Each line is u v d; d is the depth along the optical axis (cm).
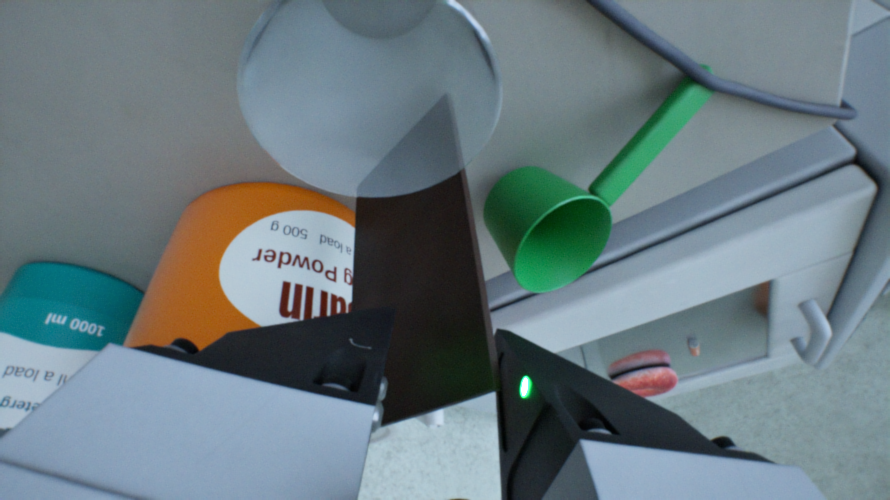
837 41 14.4
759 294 55.6
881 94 21.1
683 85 15.1
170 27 12.8
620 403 7.8
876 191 20.2
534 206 16.5
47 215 20.2
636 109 17.1
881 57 21.7
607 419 6.9
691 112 15.6
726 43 14.4
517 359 9.6
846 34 14.1
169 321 14.6
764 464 5.8
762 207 23.7
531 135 18.2
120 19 12.4
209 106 15.6
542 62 15.1
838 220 22.3
